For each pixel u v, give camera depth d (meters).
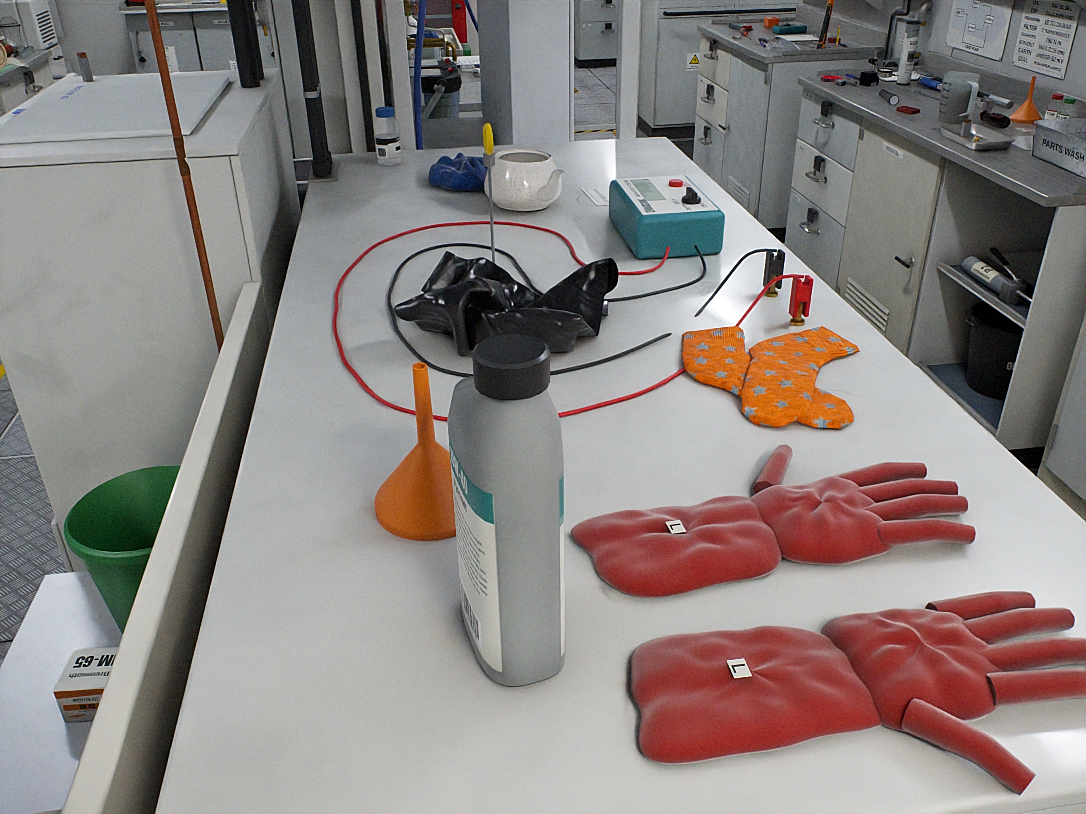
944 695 0.598
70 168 1.347
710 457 0.882
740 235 1.418
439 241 1.415
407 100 2.089
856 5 4.542
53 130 1.414
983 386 3.105
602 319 1.158
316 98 1.650
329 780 0.573
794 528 0.747
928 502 0.775
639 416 0.950
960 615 0.662
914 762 0.577
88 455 1.577
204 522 0.915
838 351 1.053
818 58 4.266
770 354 1.043
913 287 3.185
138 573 1.304
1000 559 0.745
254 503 0.828
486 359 0.524
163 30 5.924
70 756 1.236
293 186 1.973
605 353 1.076
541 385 0.533
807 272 1.283
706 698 0.601
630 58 2.117
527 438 0.536
